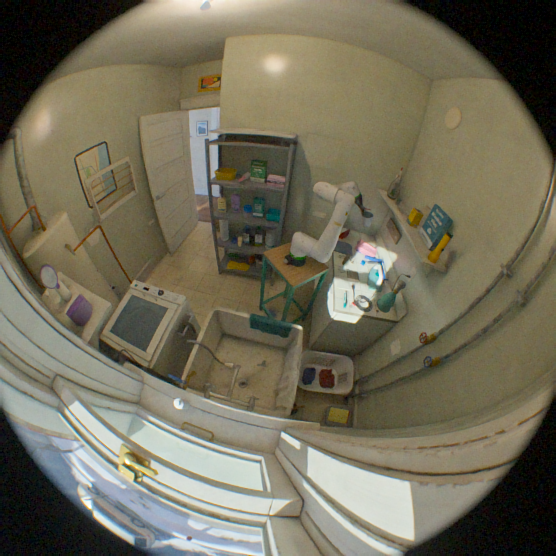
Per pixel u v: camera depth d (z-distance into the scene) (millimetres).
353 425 1234
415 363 864
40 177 407
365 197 1607
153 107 1258
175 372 1113
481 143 363
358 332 1390
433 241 829
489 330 401
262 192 1810
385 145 1183
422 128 910
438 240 806
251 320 1136
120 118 940
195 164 3514
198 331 1465
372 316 1190
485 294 438
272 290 2384
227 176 1522
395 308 1251
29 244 391
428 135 855
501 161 266
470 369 444
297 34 556
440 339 719
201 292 2236
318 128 1238
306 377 1655
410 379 853
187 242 2838
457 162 618
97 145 864
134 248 1900
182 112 1661
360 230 1891
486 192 437
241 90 1054
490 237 449
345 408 1344
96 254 1312
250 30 509
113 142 1032
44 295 424
